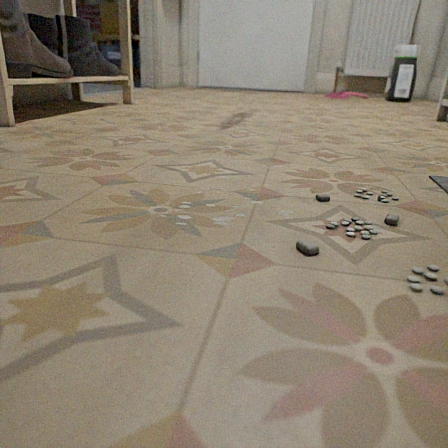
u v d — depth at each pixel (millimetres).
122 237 373
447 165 742
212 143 852
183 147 795
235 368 218
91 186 519
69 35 1180
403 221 450
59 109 1269
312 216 451
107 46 5137
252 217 439
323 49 2722
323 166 692
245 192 527
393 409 198
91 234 377
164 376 211
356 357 232
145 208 451
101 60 1314
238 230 402
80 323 250
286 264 337
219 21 2775
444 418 195
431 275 324
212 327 251
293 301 284
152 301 275
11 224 391
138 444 173
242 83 2886
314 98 2358
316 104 1950
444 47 2504
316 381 213
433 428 189
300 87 2828
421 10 2554
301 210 469
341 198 521
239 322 257
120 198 479
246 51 2810
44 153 683
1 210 424
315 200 508
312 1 2637
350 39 2591
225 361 223
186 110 1438
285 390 206
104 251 344
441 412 198
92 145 767
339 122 1300
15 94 1291
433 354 238
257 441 177
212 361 223
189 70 2905
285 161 717
